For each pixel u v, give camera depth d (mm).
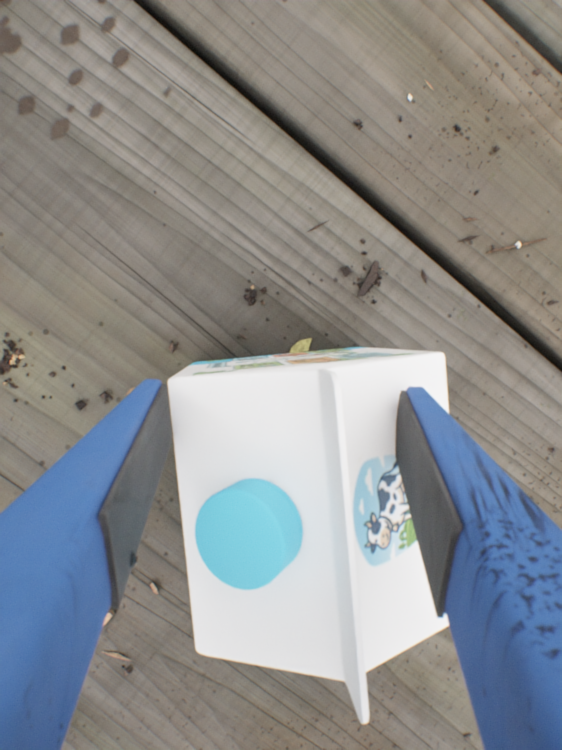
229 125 199
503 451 216
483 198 209
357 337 208
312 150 212
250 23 198
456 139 207
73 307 198
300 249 204
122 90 195
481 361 213
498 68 207
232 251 202
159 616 208
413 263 208
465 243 210
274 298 205
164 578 207
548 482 219
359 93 203
